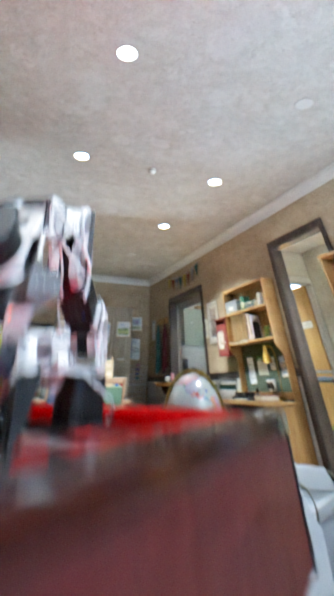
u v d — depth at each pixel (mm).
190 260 5681
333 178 3383
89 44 2226
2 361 295
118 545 173
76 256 538
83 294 546
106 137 3048
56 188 3836
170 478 228
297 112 2750
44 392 3669
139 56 2302
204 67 2375
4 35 2175
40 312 6003
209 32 2142
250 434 407
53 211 448
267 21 2075
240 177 3599
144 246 5368
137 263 6099
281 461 506
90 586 152
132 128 2939
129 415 656
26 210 429
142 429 317
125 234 4959
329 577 1186
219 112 2759
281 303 3527
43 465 164
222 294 4252
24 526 131
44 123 2895
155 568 192
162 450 231
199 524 248
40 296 305
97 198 4028
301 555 448
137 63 2352
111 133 3000
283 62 2333
